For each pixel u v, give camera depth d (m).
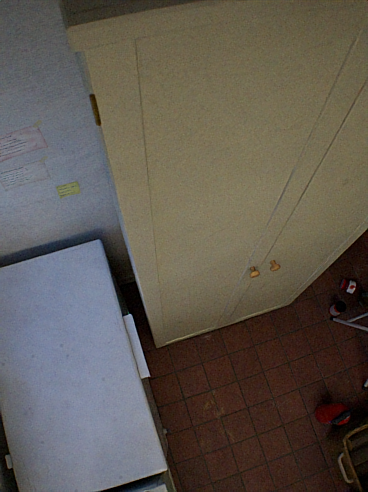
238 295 1.629
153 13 0.351
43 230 1.562
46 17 0.763
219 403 2.182
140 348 1.463
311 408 2.183
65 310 1.484
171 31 0.378
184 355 2.274
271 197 0.867
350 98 0.595
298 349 2.305
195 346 2.295
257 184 0.788
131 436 1.332
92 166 1.296
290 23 0.422
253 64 0.478
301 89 0.552
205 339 2.311
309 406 2.187
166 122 0.531
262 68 0.489
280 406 2.185
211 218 0.867
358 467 1.909
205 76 0.473
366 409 2.186
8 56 0.817
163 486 1.232
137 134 0.524
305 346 2.313
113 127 0.496
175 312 1.575
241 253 1.159
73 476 1.274
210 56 0.436
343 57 0.511
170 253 0.978
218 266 1.202
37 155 1.153
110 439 1.325
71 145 1.166
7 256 1.651
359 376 2.255
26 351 1.422
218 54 0.437
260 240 1.090
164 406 2.166
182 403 2.175
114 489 1.418
